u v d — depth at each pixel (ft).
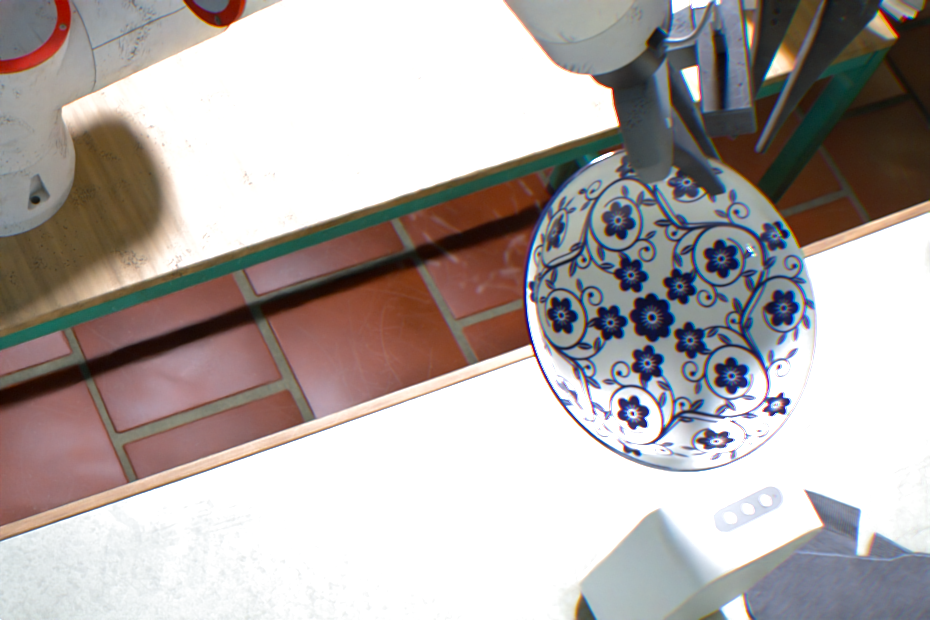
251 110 4.737
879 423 4.153
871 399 4.186
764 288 3.179
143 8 4.085
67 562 3.887
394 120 4.746
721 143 7.831
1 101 4.013
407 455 4.051
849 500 4.042
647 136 2.755
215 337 7.185
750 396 3.142
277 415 7.023
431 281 7.373
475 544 3.948
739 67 2.607
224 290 7.296
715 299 3.210
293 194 4.608
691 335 3.198
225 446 6.946
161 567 3.890
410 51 4.871
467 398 4.131
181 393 7.052
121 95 4.740
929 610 3.852
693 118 3.024
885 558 3.948
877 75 8.129
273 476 4.010
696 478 4.054
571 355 3.167
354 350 7.185
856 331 4.284
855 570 3.931
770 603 3.882
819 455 4.099
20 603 3.836
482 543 3.950
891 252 4.417
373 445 4.059
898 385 4.211
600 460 4.066
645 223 3.221
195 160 4.646
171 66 4.798
